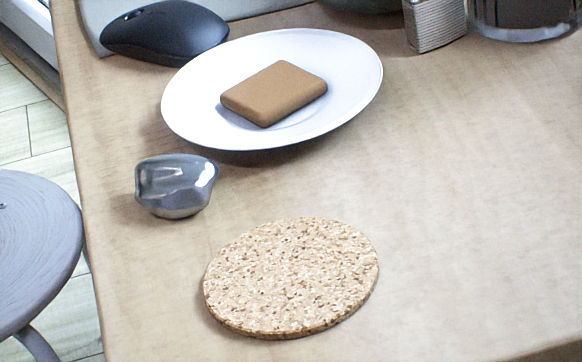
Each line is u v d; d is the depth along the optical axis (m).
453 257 0.655
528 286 0.627
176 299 0.666
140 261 0.699
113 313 0.665
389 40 0.854
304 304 0.636
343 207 0.707
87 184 0.772
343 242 0.672
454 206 0.691
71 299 1.879
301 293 0.643
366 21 0.882
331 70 0.812
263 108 0.775
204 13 0.885
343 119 0.747
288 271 0.659
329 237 0.677
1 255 1.225
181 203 0.715
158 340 0.641
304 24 0.894
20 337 1.157
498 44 0.825
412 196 0.705
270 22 0.905
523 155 0.719
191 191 0.715
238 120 0.790
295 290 0.646
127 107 0.840
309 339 0.623
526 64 0.799
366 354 0.607
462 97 0.780
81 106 0.852
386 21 0.877
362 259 0.657
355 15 0.892
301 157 0.756
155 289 0.676
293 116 0.783
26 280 1.185
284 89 0.789
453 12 0.826
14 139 2.293
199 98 0.808
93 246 0.718
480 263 0.648
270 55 0.838
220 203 0.731
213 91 0.816
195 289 0.670
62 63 0.908
